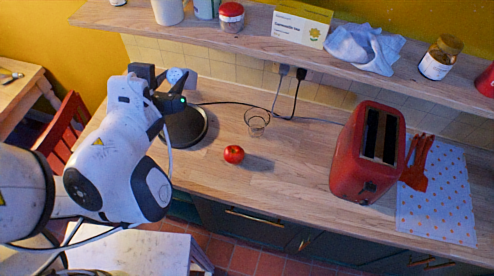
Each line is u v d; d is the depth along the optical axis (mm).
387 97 892
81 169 331
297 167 880
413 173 834
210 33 669
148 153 894
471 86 606
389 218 792
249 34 669
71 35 1084
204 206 1095
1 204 210
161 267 723
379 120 750
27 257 373
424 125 941
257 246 1608
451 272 1044
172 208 1548
